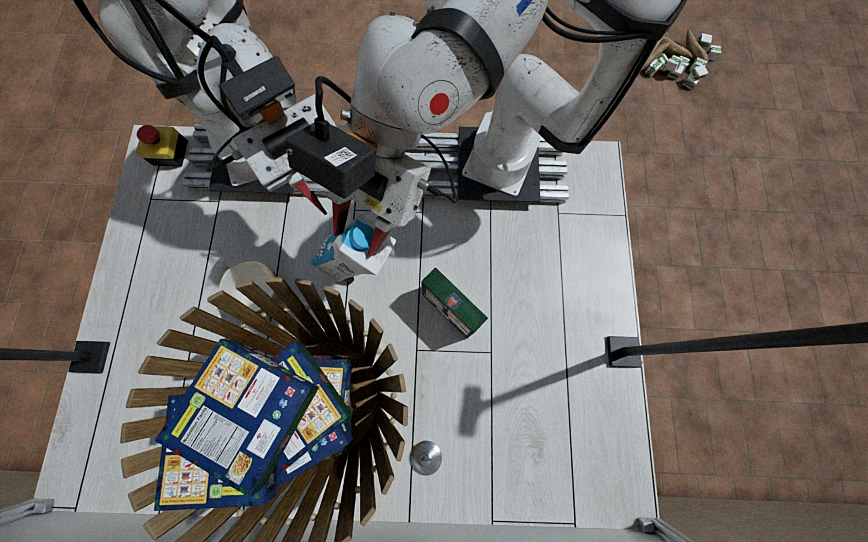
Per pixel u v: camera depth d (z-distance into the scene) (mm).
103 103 1884
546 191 839
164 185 858
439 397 750
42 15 2017
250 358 462
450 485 710
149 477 707
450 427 736
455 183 835
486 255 825
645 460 725
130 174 864
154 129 805
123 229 830
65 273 1663
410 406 745
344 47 1988
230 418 444
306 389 453
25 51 1958
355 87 366
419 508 700
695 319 1645
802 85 1962
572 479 715
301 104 476
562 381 760
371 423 715
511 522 696
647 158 1843
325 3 2061
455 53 299
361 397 727
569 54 1994
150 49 436
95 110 1874
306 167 340
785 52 2015
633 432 737
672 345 603
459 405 746
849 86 1964
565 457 725
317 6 2055
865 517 1327
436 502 702
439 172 863
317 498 578
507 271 817
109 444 721
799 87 1959
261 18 2030
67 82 1913
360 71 355
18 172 1783
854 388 1580
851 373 1595
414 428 734
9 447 1484
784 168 1838
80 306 1627
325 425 511
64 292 1642
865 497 1476
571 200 861
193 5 420
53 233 1709
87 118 1862
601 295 806
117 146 1825
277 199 853
